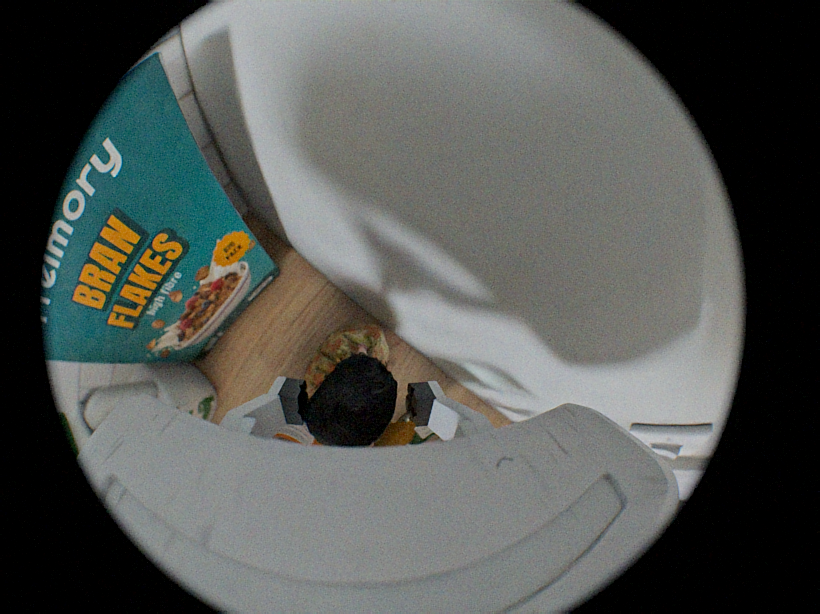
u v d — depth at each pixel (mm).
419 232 87
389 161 62
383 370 93
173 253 82
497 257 69
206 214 91
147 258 60
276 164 103
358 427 73
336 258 187
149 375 97
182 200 65
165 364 133
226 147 118
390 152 58
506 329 102
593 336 57
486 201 53
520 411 221
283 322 248
